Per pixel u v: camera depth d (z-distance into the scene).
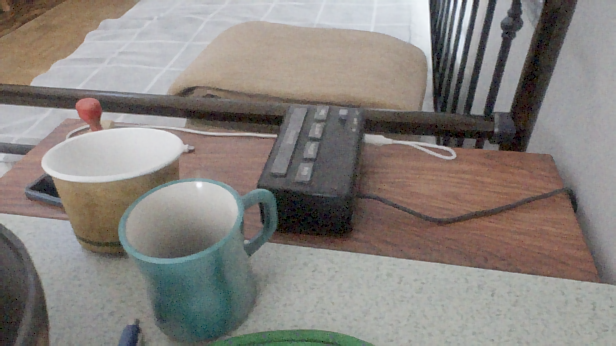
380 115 0.586
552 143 0.598
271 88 0.698
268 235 0.383
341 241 0.442
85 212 0.383
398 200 0.485
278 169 0.429
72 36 2.821
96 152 0.453
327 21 1.364
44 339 0.255
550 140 0.606
